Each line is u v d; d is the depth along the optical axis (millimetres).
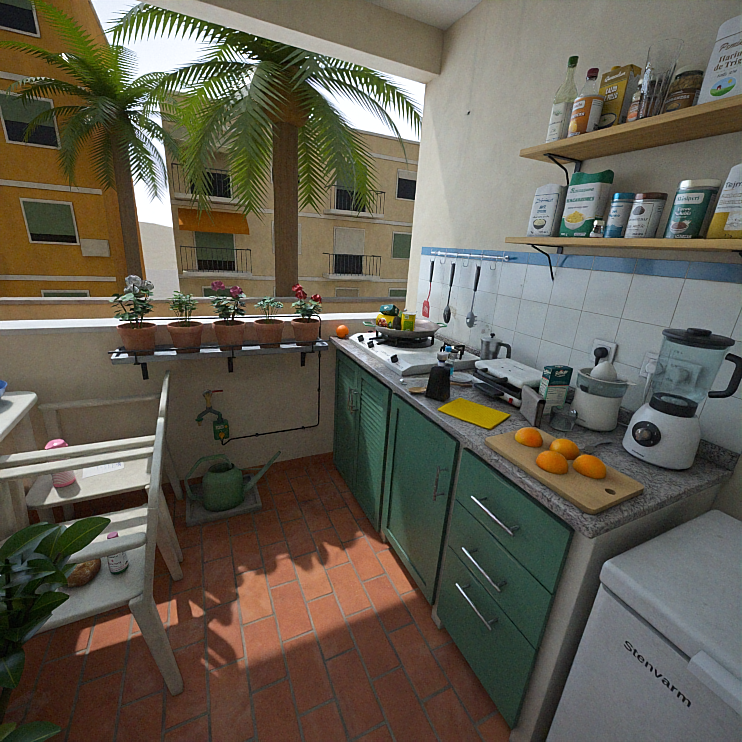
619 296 1264
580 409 1221
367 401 1868
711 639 609
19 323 1676
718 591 700
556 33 1395
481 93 1763
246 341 2016
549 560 916
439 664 1341
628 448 1071
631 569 737
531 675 1030
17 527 1292
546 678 982
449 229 2068
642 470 998
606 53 1241
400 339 1921
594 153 1243
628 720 739
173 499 2081
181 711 1161
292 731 1130
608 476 932
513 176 1635
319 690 1238
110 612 1447
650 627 691
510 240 1410
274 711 1175
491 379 1362
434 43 1960
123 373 1829
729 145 983
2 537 1245
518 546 1007
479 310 1895
